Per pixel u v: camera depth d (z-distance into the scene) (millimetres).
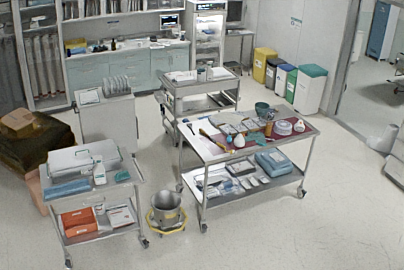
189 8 5389
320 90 5259
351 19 4563
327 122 5295
